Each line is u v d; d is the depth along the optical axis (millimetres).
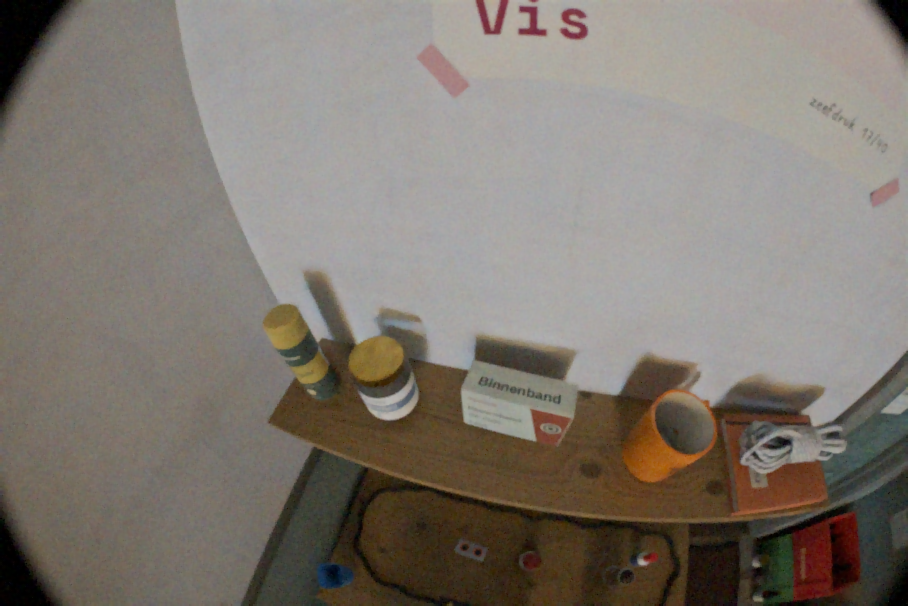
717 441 335
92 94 104
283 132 247
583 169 218
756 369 302
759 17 89
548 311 330
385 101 213
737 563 992
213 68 197
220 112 236
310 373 364
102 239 169
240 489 384
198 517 291
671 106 163
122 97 138
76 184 125
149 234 225
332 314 439
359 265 353
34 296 100
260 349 430
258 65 197
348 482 751
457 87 193
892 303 159
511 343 382
